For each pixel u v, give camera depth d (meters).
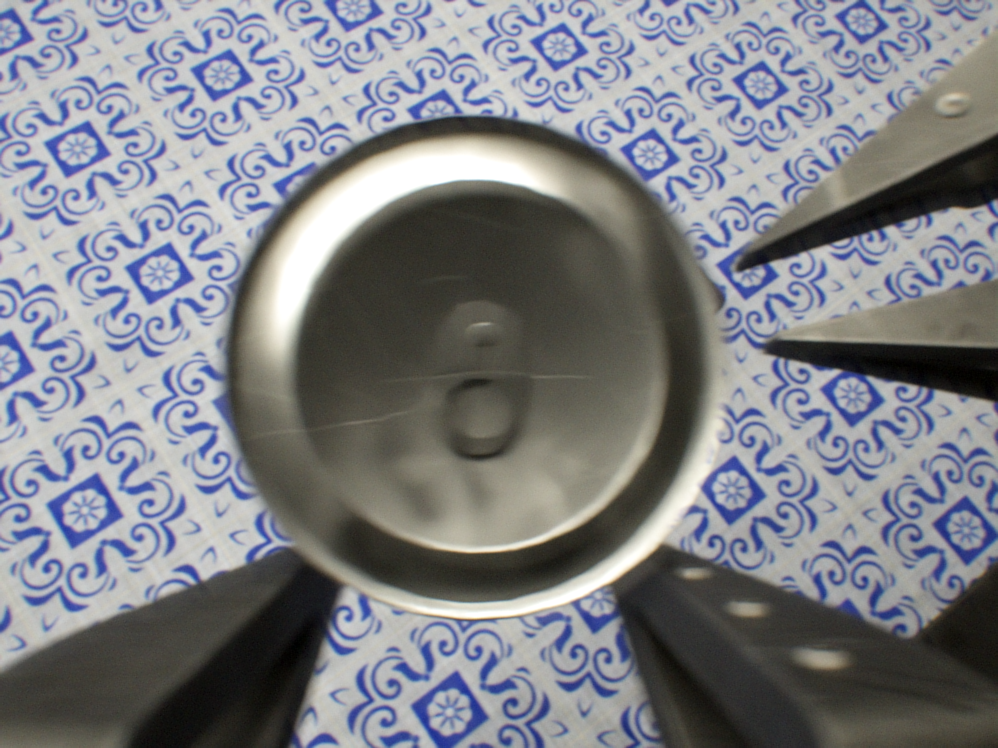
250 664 0.095
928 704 0.070
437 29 0.619
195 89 0.586
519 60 0.617
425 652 0.486
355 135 0.586
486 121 0.112
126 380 0.519
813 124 0.624
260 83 0.592
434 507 0.111
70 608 0.476
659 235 0.116
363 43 0.610
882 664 0.078
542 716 0.481
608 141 0.603
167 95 0.582
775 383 0.557
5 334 0.521
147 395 0.517
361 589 0.108
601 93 0.615
